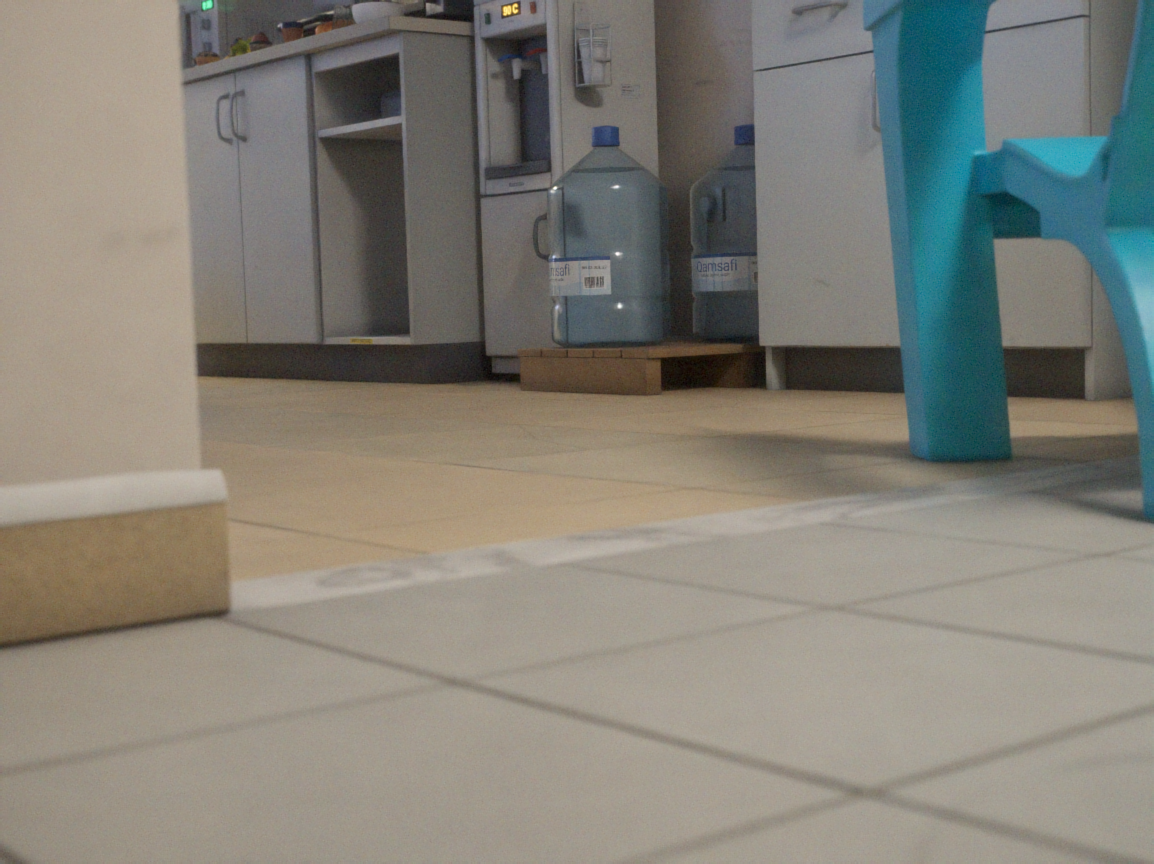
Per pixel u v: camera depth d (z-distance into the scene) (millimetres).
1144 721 830
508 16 4209
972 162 2034
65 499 1118
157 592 1158
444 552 1452
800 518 1598
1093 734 809
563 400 3504
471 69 4384
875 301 3360
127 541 1143
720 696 907
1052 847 649
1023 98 3059
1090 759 767
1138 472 1889
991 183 1974
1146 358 1505
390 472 2146
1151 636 1024
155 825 713
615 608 1170
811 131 3458
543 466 2159
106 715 908
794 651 1014
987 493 1744
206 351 5288
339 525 1650
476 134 4402
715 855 652
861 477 1924
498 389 3999
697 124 4294
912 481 1870
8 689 978
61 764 813
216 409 3564
